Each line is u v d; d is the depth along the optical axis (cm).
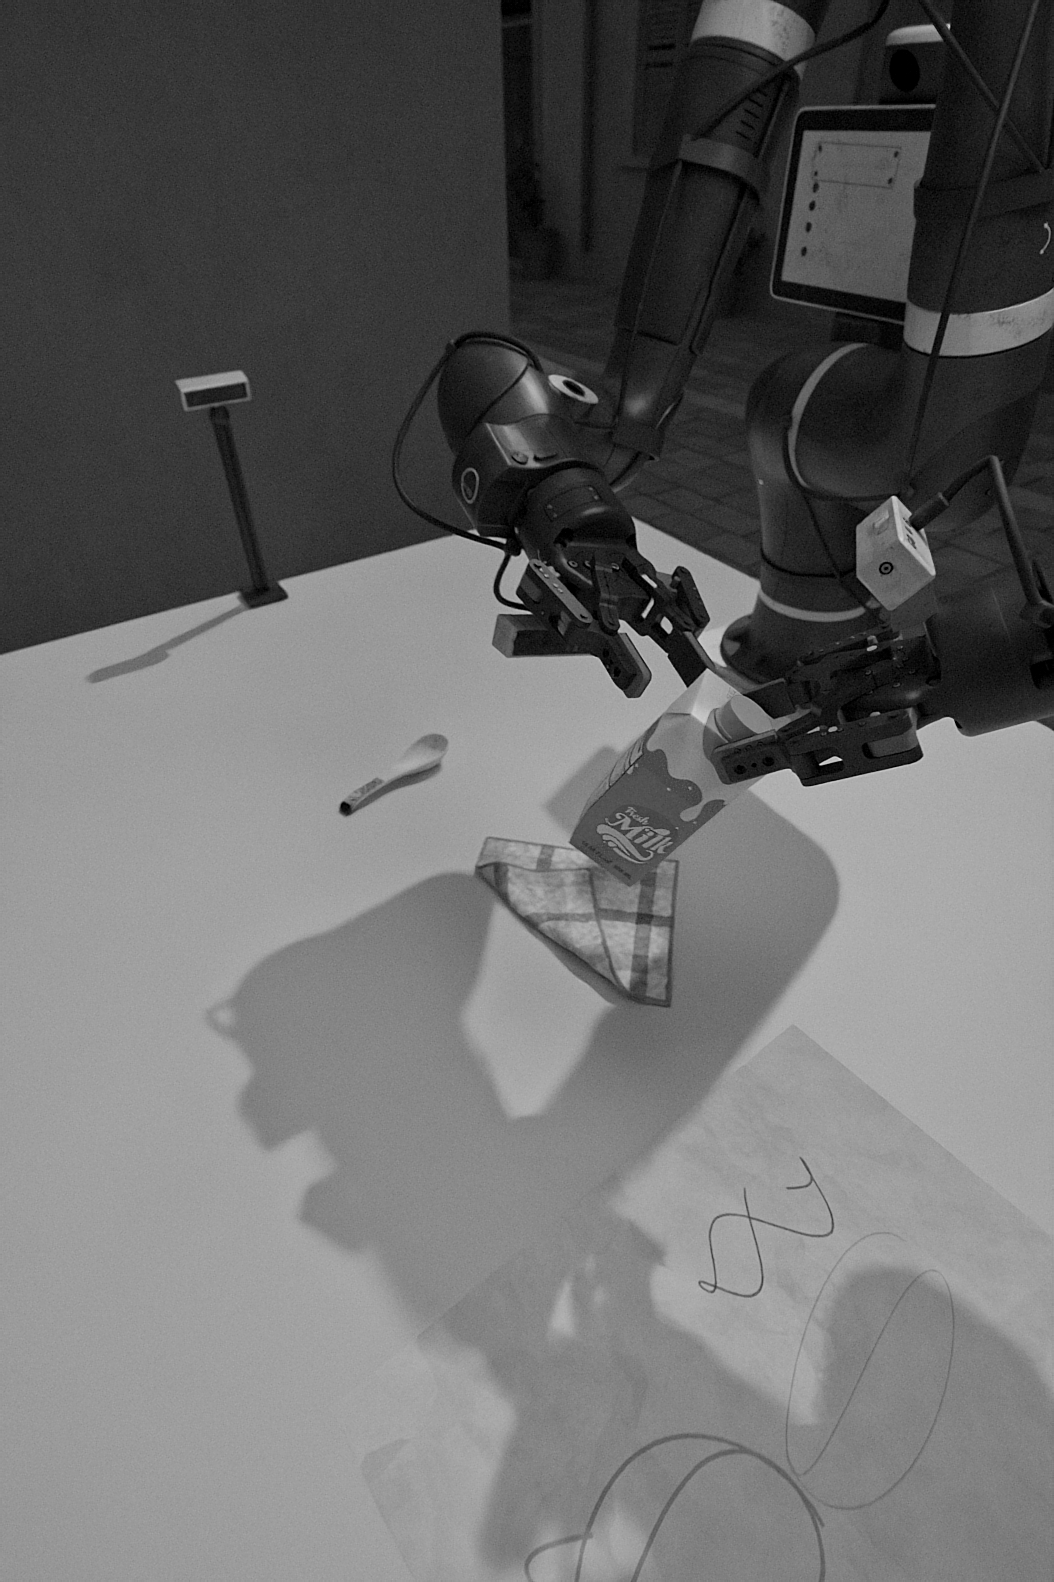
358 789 89.3
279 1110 62.3
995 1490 44.3
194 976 72.2
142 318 215.2
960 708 40.4
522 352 61.8
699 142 59.9
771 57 58.1
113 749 98.4
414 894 79.1
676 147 60.5
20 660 115.2
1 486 217.4
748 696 51.0
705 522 347.8
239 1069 65.0
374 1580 42.2
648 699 103.9
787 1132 59.9
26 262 196.6
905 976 70.3
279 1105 62.6
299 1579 42.3
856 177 78.2
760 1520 43.6
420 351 260.4
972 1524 43.3
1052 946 72.4
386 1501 44.6
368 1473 45.5
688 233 62.8
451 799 89.8
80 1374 49.5
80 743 99.5
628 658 50.0
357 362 251.4
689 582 57.4
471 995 69.9
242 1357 49.9
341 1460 46.0
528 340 628.3
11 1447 46.8
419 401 64.3
